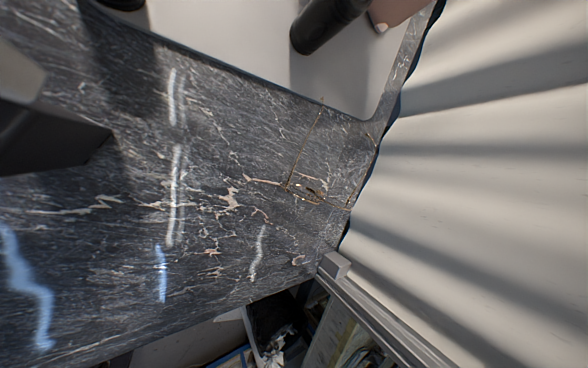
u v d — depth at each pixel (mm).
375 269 238
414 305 202
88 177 100
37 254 101
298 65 137
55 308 115
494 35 167
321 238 256
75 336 128
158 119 107
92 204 105
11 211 89
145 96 100
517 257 137
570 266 118
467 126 173
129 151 105
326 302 2159
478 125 166
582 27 123
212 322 1405
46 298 110
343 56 156
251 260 196
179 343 1300
